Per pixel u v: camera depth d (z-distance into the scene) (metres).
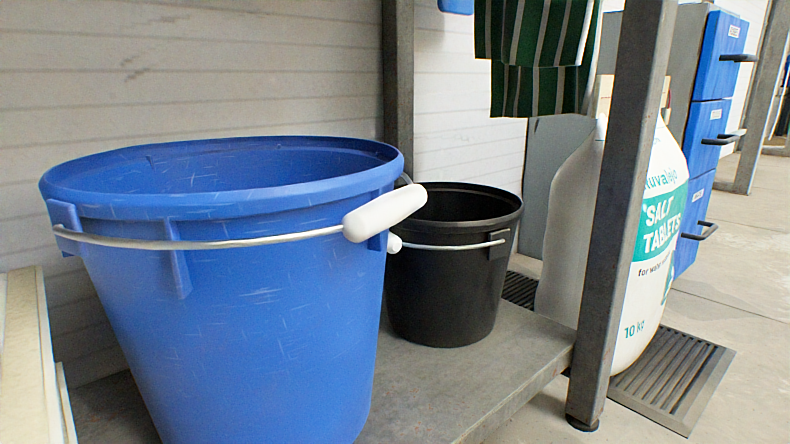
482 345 0.491
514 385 0.425
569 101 0.525
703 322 0.731
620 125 0.400
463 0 0.635
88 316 0.459
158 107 0.457
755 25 2.119
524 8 0.502
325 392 0.303
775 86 1.408
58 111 0.402
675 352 0.639
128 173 0.361
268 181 0.444
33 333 0.265
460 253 0.430
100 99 0.422
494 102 0.587
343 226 0.239
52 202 0.223
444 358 0.468
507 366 0.454
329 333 0.285
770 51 1.396
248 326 0.252
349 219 0.236
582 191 0.517
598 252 0.443
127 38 0.424
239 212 0.216
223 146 0.429
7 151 0.384
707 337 0.688
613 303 0.445
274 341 0.262
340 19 0.577
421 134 0.731
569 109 0.527
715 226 0.834
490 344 0.492
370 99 0.642
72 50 0.398
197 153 0.415
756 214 1.314
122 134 0.441
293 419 0.295
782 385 0.577
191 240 0.223
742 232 1.160
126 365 0.498
